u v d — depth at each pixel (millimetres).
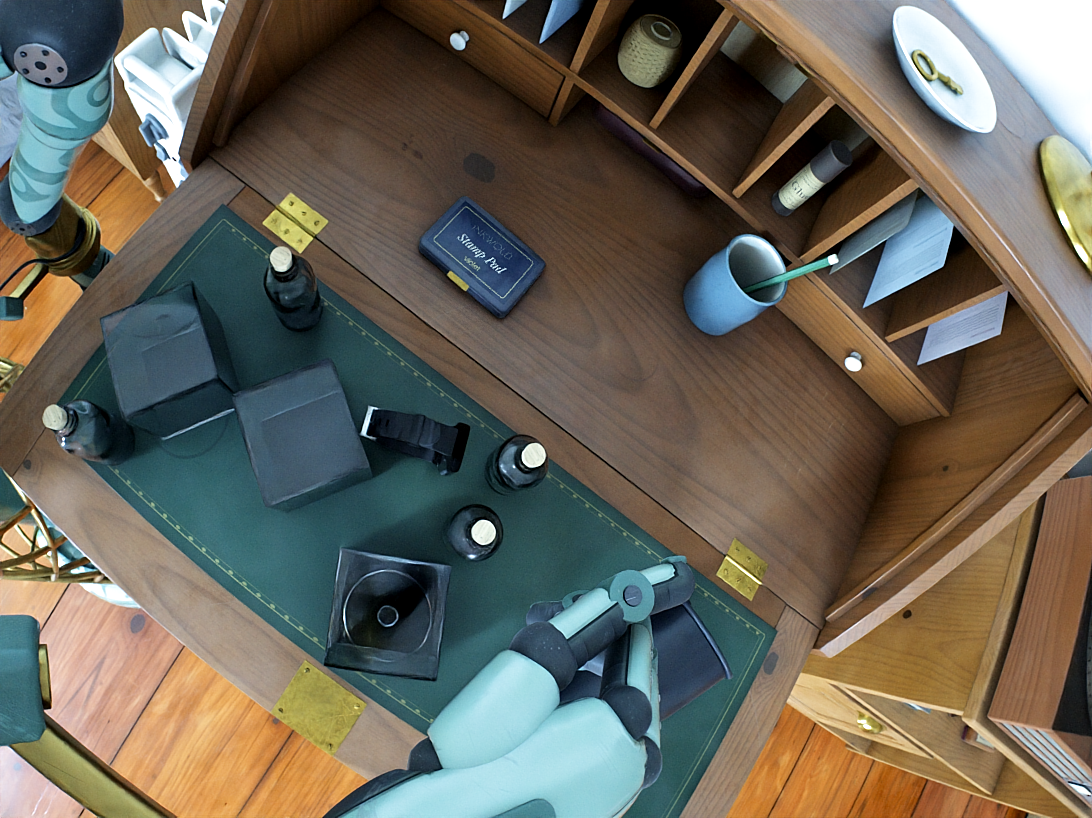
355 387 461
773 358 573
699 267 571
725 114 526
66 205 392
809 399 576
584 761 120
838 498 562
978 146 323
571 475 493
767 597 519
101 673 952
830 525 553
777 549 531
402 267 492
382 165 506
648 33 454
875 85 299
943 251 434
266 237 465
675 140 500
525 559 469
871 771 1343
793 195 487
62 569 554
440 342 487
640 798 451
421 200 508
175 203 449
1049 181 338
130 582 385
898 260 506
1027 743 526
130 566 388
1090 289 337
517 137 548
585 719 128
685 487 519
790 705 1318
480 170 530
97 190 1128
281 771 1012
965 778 889
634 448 513
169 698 982
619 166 572
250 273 456
